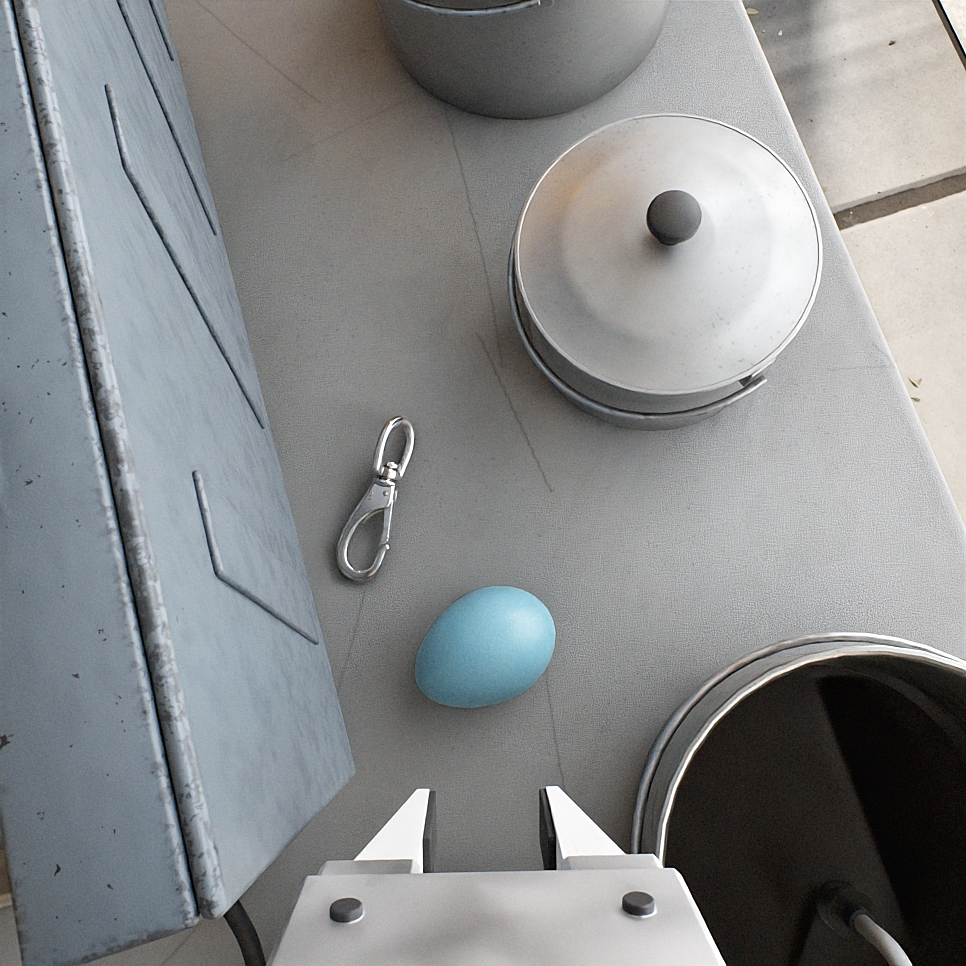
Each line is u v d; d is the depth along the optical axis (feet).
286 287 1.809
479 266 1.786
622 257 1.404
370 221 1.825
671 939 0.498
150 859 0.411
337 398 1.751
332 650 1.650
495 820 1.566
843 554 1.613
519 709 1.602
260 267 1.823
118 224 0.600
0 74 0.508
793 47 4.523
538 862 1.546
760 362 1.402
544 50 1.635
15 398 0.461
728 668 1.298
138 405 0.512
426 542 1.678
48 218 0.489
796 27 4.545
